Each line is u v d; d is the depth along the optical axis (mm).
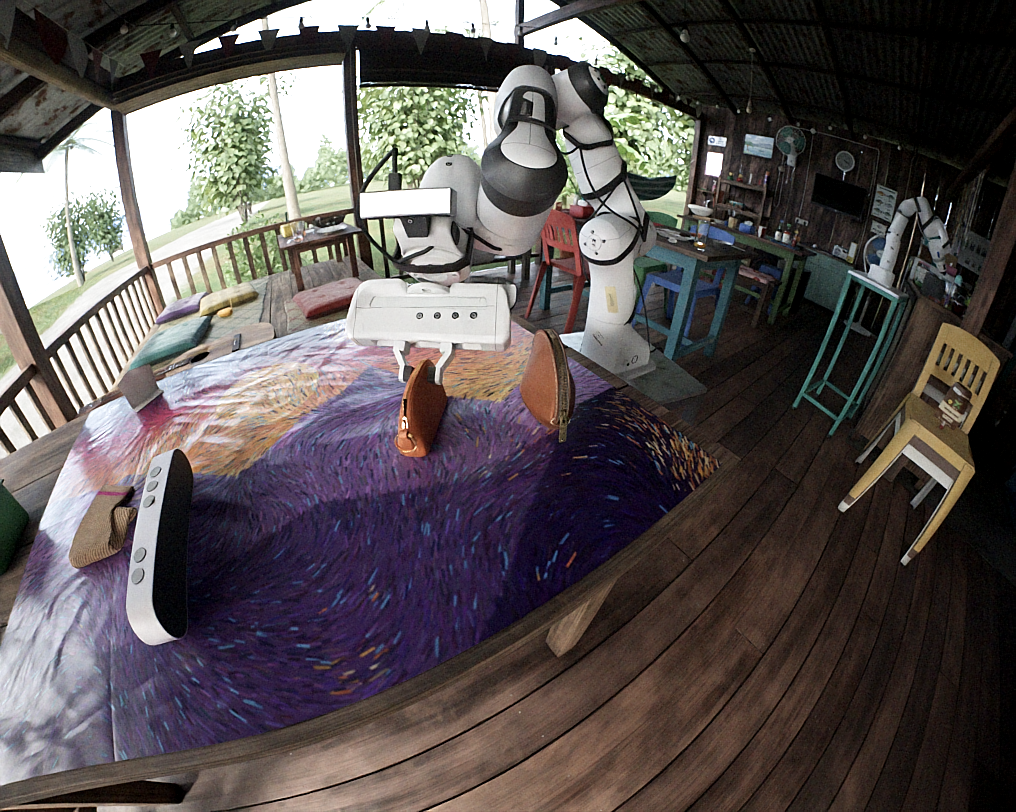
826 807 276
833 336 2681
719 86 2906
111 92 773
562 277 3397
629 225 638
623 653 794
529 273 3271
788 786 373
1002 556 572
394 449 394
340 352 582
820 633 717
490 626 239
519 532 310
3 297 373
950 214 1510
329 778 486
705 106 3627
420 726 638
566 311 2656
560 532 310
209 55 1132
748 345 2326
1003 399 1239
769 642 744
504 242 437
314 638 218
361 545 292
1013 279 1049
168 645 177
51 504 244
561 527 314
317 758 523
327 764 516
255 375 524
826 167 2676
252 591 240
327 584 258
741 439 1487
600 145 600
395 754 570
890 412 1211
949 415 688
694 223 3042
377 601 250
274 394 479
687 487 348
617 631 848
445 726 643
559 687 730
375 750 571
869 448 1196
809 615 778
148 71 902
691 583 948
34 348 539
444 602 254
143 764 86
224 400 465
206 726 136
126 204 1349
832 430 1445
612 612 896
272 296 1858
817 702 543
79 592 174
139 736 102
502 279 411
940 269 804
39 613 129
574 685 732
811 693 573
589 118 570
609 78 2691
